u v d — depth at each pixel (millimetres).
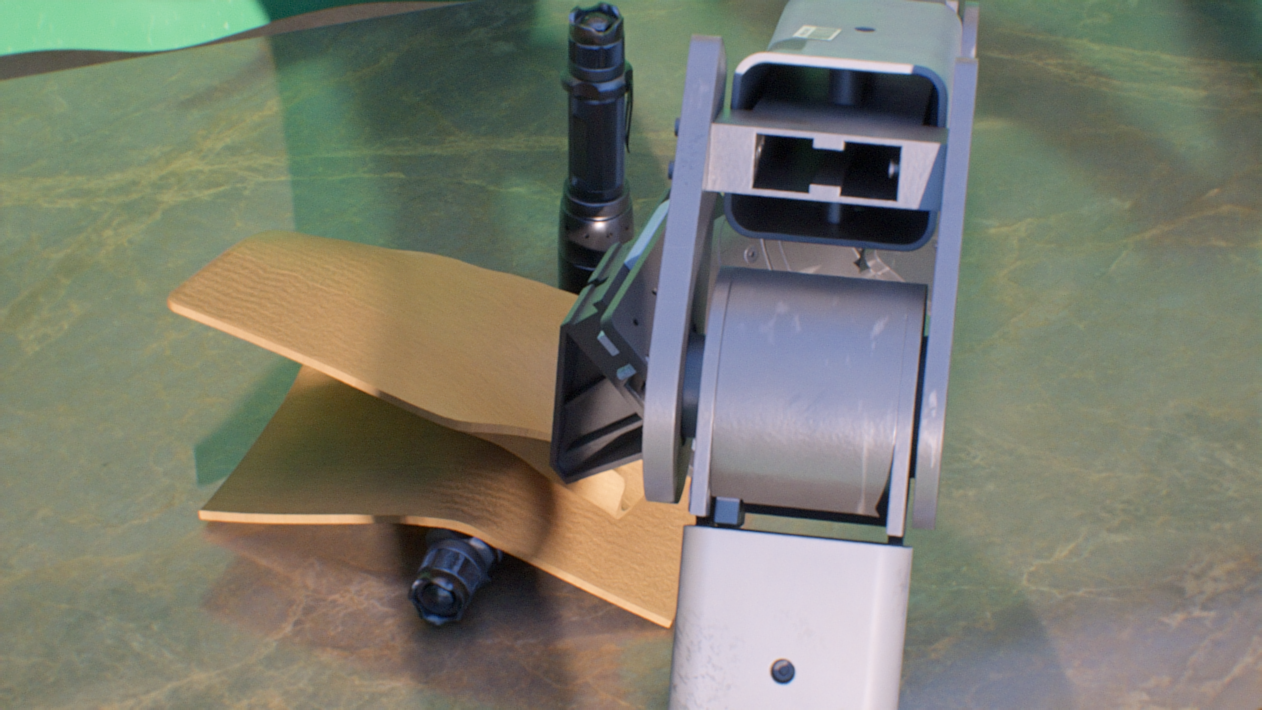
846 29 946
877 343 774
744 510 798
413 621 1234
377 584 1252
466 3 1628
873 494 780
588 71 1310
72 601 1242
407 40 1597
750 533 779
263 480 1290
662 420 779
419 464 1270
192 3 1580
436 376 1242
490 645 1222
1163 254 1445
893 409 770
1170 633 1230
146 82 1563
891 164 806
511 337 1275
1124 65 1582
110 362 1372
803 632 779
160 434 1330
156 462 1314
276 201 1476
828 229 858
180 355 1376
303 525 1281
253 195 1480
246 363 1372
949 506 1294
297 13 1616
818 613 778
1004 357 1379
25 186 1486
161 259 1437
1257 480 1309
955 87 796
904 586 781
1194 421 1342
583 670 1211
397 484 1260
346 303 1272
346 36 1601
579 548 1240
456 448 1273
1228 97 1558
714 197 832
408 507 1242
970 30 1005
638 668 1212
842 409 772
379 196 1480
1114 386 1362
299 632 1228
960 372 1369
